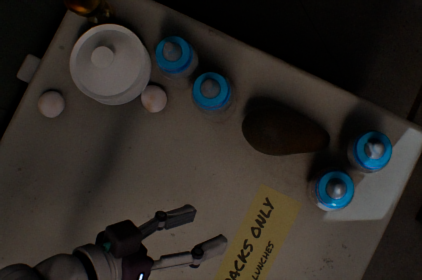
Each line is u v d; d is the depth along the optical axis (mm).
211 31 820
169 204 801
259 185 793
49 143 823
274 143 734
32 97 831
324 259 777
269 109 738
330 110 795
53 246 808
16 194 820
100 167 813
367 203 779
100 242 528
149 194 804
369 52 1636
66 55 833
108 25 766
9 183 822
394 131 785
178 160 805
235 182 796
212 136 804
